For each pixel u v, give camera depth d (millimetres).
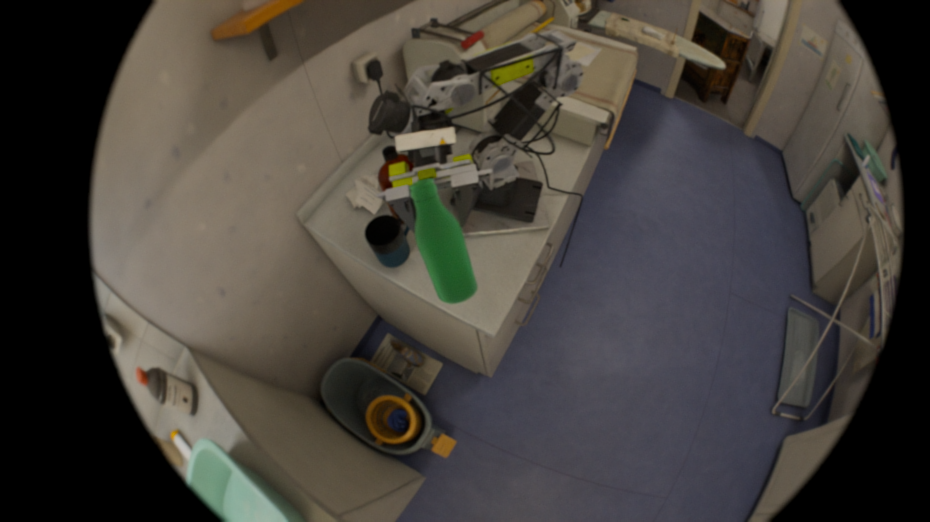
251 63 479
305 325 959
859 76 778
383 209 837
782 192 1946
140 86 229
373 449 942
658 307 1479
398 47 886
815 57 1325
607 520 867
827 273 1238
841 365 941
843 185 1390
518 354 1376
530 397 1259
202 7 284
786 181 2025
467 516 920
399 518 887
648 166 2049
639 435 1114
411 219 537
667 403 1189
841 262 1106
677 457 1014
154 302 375
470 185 520
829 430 499
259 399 626
